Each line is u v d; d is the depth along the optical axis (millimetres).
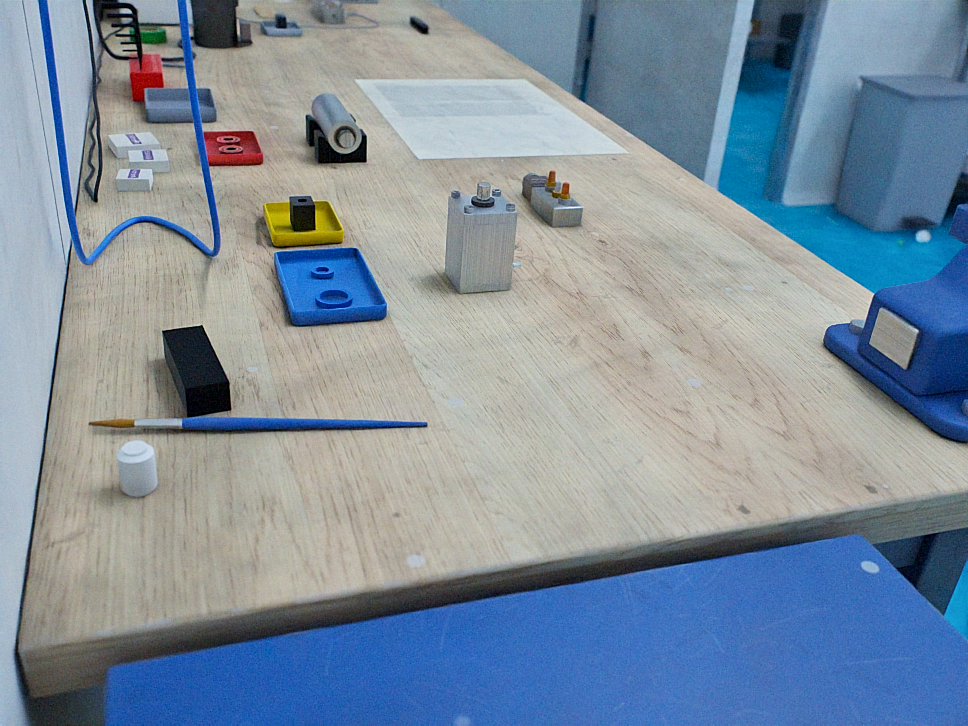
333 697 463
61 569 516
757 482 633
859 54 3691
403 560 541
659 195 1141
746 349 802
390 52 1749
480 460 632
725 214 1098
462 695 470
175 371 672
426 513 579
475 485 608
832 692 489
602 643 507
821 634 524
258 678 470
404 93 1485
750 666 500
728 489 624
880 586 563
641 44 2961
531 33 3244
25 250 630
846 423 708
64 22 1082
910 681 499
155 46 1649
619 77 3131
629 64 3052
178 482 589
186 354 680
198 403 650
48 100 847
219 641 504
